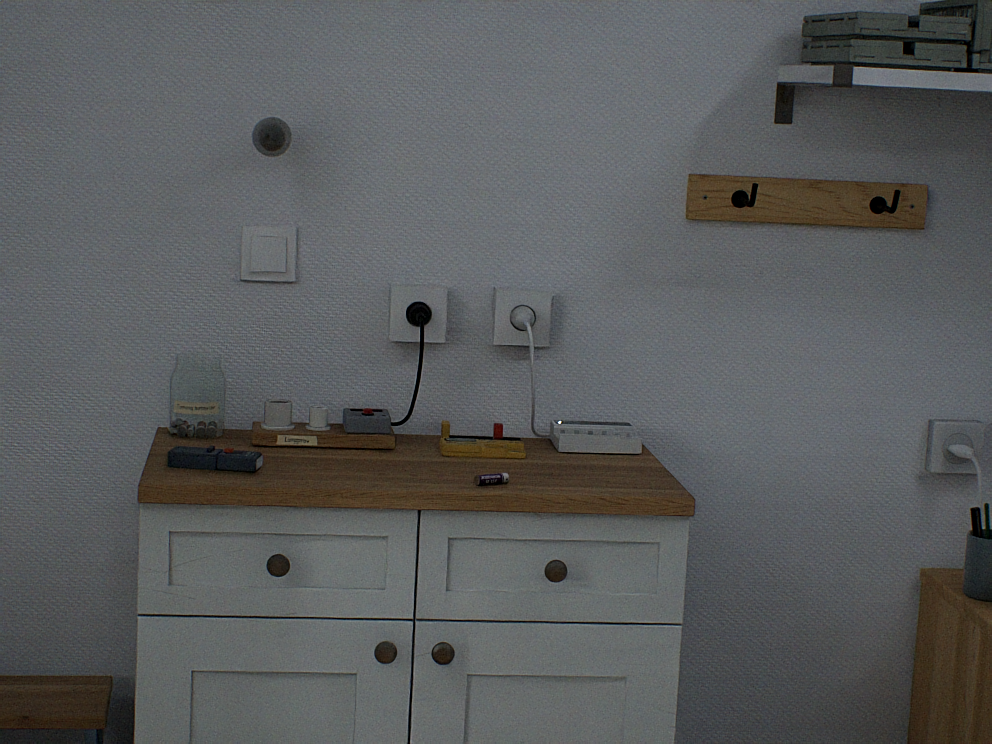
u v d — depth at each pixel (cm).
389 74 288.3
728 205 295.4
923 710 306.3
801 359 302.6
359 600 259.7
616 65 291.9
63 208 286.1
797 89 295.5
